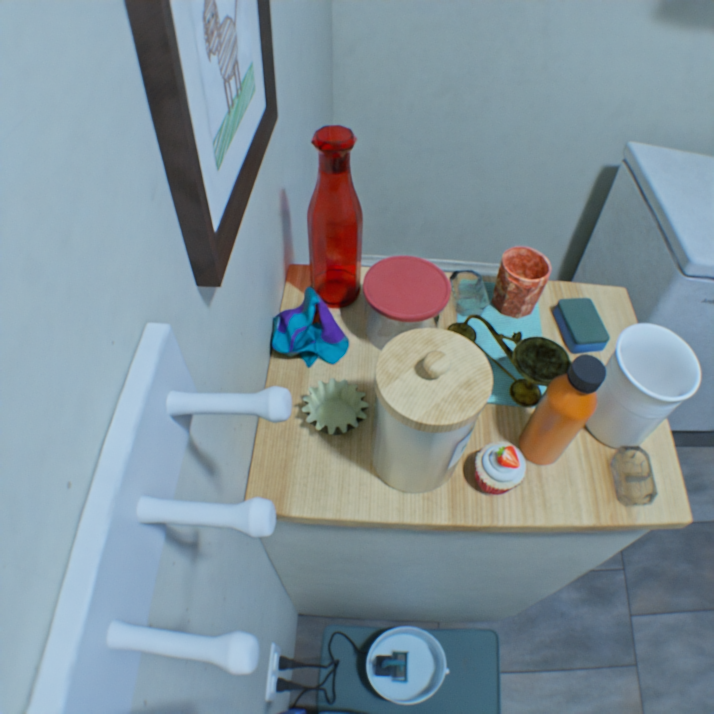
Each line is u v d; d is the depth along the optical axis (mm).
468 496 671
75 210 237
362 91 1492
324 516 653
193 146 336
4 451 192
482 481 658
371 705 1239
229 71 419
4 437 192
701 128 1453
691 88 1352
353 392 742
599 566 1475
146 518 290
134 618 280
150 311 345
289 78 779
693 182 1290
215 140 407
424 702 1244
